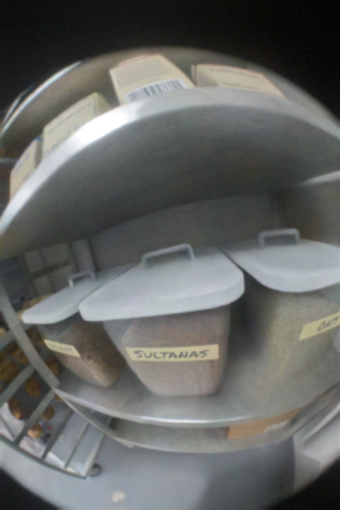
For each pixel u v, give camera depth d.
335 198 0.112
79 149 0.068
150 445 0.350
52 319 0.176
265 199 0.353
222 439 0.317
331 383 0.105
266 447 0.276
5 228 0.111
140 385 0.266
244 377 0.220
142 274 0.252
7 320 0.198
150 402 0.223
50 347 0.249
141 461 0.364
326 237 0.186
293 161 0.102
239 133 0.072
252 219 0.391
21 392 0.301
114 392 0.255
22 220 0.121
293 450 0.152
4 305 0.194
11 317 0.207
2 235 0.118
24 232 0.159
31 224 0.150
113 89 0.107
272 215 0.367
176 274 0.197
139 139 0.078
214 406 0.187
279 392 0.160
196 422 0.170
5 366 0.252
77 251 0.558
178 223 0.447
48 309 0.206
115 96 0.139
